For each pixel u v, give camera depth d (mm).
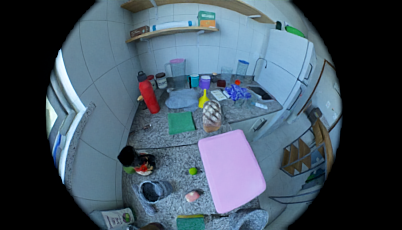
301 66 227
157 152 332
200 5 285
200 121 451
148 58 575
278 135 1170
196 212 159
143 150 332
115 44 221
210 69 774
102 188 86
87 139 115
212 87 695
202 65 731
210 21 316
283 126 1299
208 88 666
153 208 146
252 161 204
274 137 1159
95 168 106
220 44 585
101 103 210
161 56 595
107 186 115
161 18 338
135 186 194
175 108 503
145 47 494
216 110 369
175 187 233
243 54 663
